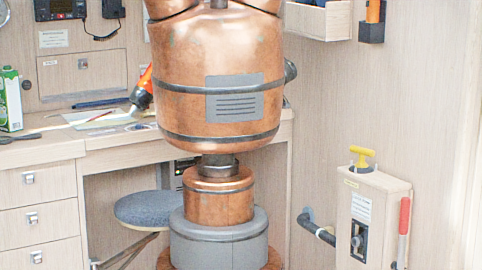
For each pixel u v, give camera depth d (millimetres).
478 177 2383
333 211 2903
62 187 2630
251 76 2293
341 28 2599
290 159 3051
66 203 2655
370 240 2620
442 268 2494
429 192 2475
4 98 2687
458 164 2343
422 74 2400
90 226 3261
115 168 2703
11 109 2710
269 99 2357
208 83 2275
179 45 2272
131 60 3112
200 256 2533
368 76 2602
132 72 3130
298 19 2681
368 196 2584
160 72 2352
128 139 2662
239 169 2600
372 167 2676
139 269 3441
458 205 2384
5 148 2572
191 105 2312
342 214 2716
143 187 3324
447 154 2381
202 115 2316
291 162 3058
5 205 2553
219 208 2512
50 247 2677
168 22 2303
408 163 2528
